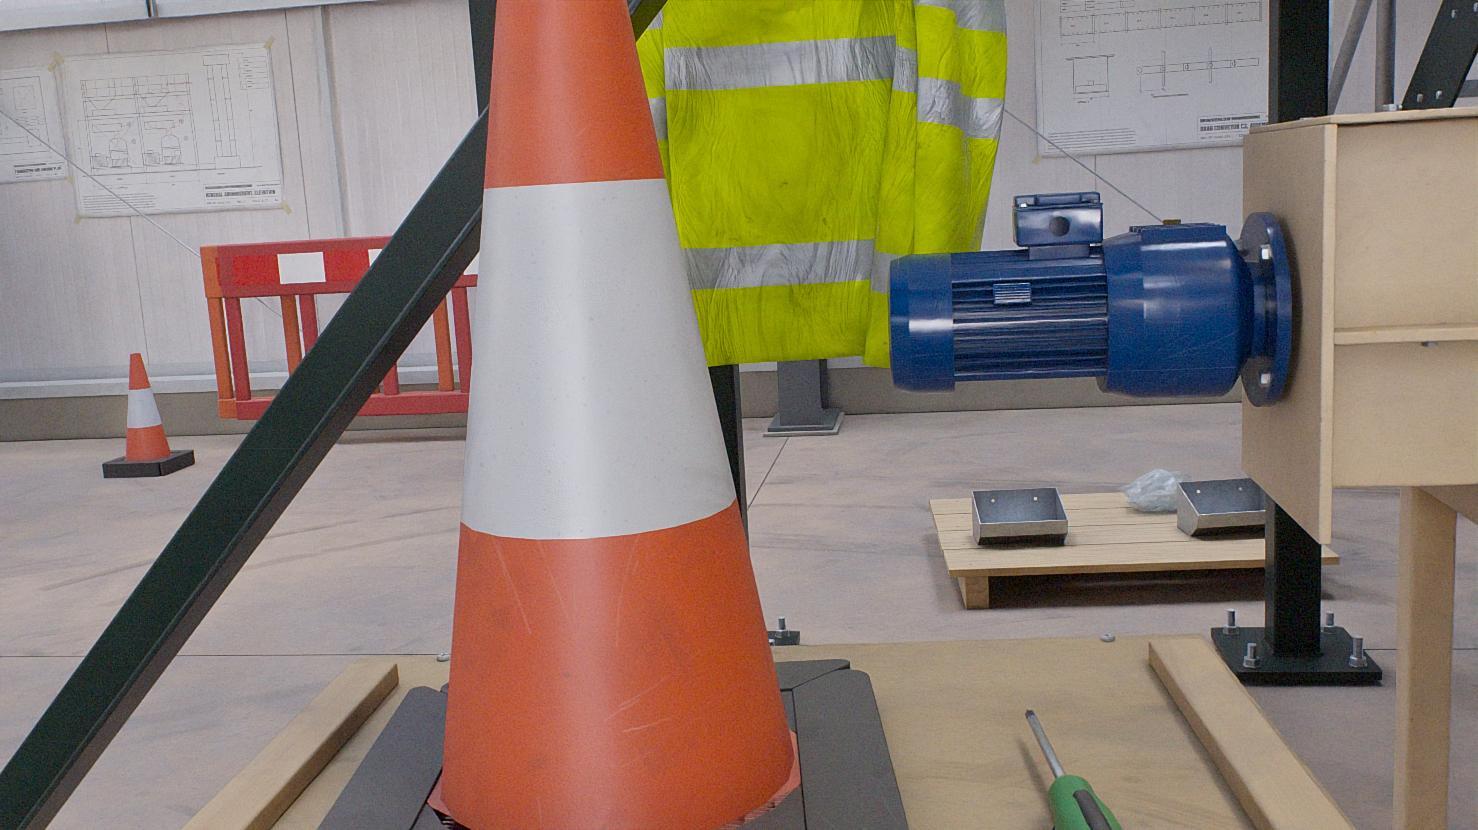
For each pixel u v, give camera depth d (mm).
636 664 663
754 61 1647
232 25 6991
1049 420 6227
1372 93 6263
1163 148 6432
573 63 659
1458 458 1348
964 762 784
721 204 1676
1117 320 1418
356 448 6543
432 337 7122
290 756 808
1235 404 6359
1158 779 748
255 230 7163
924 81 1582
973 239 1654
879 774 723
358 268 6473
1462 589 3526
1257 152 1541
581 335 660
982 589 3582
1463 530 4065
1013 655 952
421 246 1214
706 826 675
